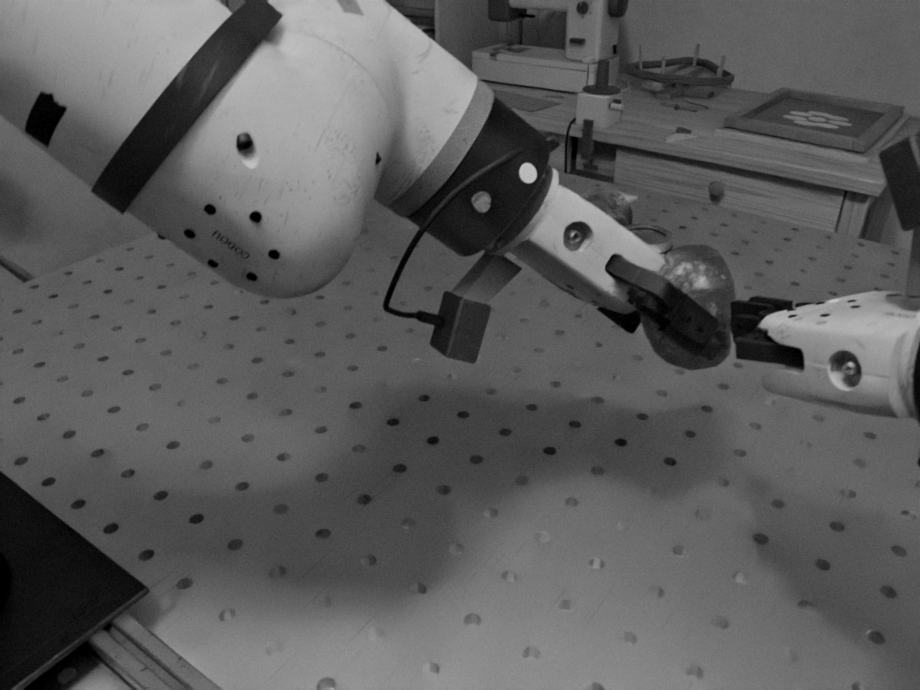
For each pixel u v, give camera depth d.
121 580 0.518
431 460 0.687
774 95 1.857
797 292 0.979
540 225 0.480
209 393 0.778
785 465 0.681
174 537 0.603
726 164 1.579
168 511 0.628
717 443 0.709
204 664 0.502
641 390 0.784
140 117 0.293
